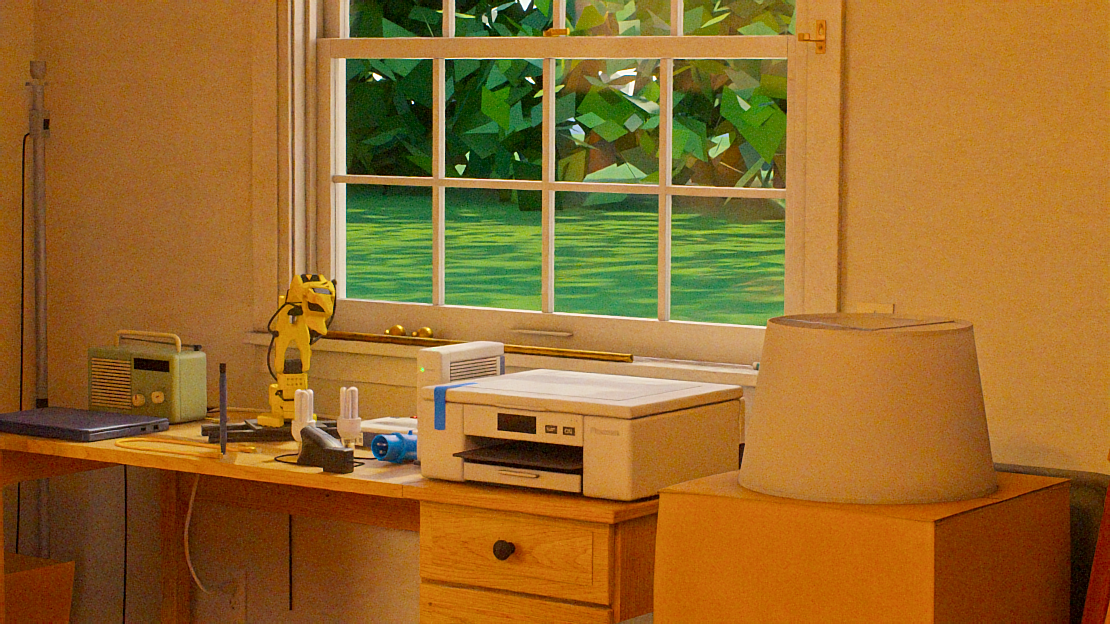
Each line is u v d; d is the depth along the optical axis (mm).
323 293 4575
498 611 4261
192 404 5088
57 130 5608
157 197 5450
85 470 5178
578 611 4169
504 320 5016
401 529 5131
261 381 5318
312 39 5227
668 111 4778
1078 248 4258
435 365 4481
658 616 3775
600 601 4143
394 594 5153
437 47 5063
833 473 3647
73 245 5604
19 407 5657
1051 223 4282
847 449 3643
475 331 5059
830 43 4477
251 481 5266
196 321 5411
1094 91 4222
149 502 5527
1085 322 4260
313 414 4905
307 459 4540
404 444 4560
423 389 4367
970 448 3696
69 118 5584
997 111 4324
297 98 5218
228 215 5338
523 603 4232
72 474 5656
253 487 5264
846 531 3583
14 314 5629
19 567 5326
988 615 3656
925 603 3521
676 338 4790
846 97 4487
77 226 5593
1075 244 4260
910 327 3928
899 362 3647
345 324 5249
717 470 4356
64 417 4986
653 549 4218
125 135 5491
